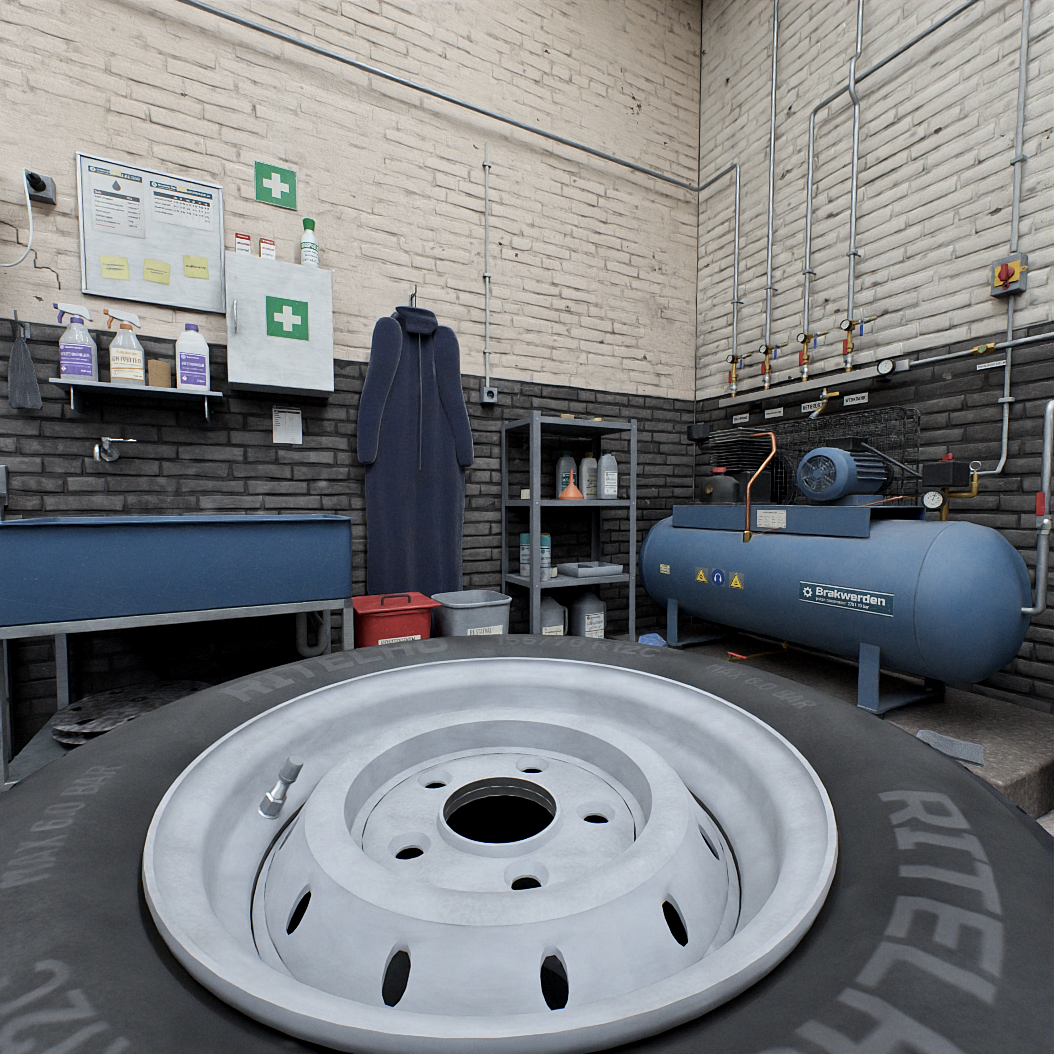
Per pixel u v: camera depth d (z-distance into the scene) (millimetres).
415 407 2261
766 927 188
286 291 1967
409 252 2317
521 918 207
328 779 307
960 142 1956
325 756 377
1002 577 1497
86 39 1792
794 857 226
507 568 2576
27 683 1789
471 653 490
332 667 439
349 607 1665
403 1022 155
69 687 1784
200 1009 156
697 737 369
